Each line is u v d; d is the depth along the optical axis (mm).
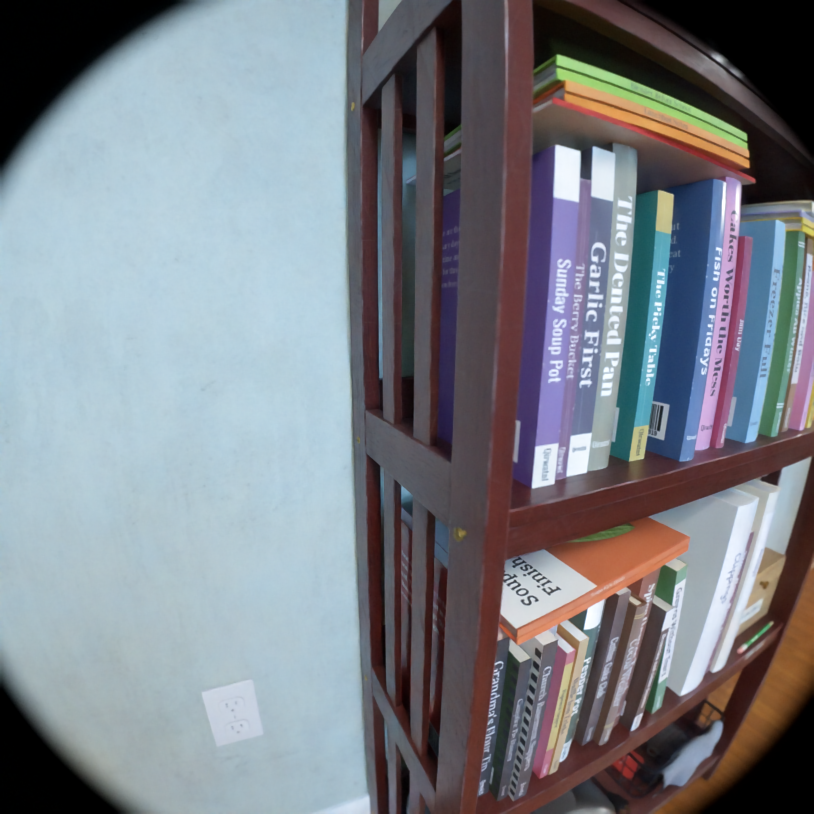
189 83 366
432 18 251
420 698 412
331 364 499
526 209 220
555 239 267
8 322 353
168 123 369
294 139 422
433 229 295
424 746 428
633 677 465
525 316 298
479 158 226
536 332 289
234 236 423
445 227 385
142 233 386
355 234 433
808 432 469
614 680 433
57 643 436
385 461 421
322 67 412
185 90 367
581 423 327
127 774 508
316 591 565
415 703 427
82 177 350
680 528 511
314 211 449
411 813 489
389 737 536
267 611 542
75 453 406
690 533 498
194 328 429
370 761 641
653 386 359
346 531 562
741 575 509
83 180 351
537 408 297
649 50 246
